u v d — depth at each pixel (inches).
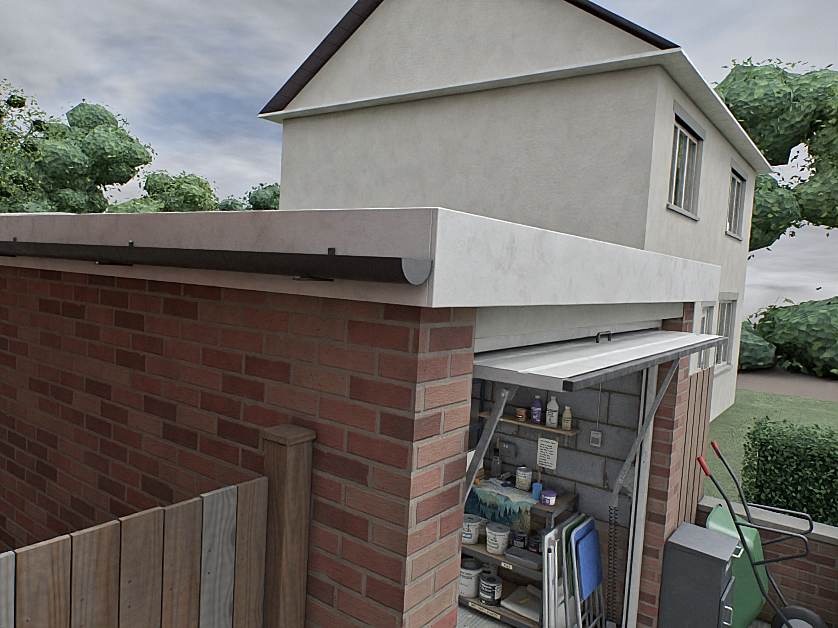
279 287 65.31
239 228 69.04
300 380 70.34
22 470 115.84
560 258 74.66
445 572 68.12
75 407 102.76
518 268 66.01
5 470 120.55
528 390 177.96
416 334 60.41
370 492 64.42
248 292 75.46
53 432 107.80
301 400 70.31
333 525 67.73
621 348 99.70
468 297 58.28
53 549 49.62
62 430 105.75
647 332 136.27
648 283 105.22
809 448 183.40
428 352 61.72
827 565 166.14
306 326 69.56
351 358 65.59
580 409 168.79
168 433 86.52
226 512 63.17
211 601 62.62
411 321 60.74
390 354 62.41
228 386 78.22
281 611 67.45
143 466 90.60
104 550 53.06
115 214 84.90
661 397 145.05
